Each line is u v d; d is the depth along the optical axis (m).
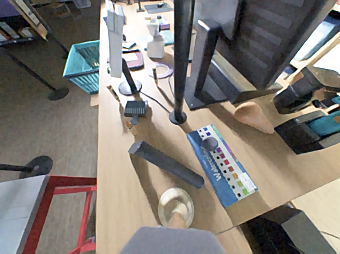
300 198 0.980
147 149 0.189
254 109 0.282
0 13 2.214
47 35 2.881
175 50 0.168
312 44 1.024
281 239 0.337
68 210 0.983
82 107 1.591
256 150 0.294
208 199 0.242
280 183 0.254
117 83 0.447
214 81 0.428
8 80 1.960
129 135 0.327
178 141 0.313
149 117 0.357
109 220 0.229
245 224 0.509
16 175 1.145
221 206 0.235
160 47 0.484
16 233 0.247
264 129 0.298
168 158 0.208
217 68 0.390
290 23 0.129
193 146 0.281
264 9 0.148
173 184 0.259
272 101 0.360
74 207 0.993
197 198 0.244
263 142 0.304
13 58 1.244
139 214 0.232
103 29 0.724
